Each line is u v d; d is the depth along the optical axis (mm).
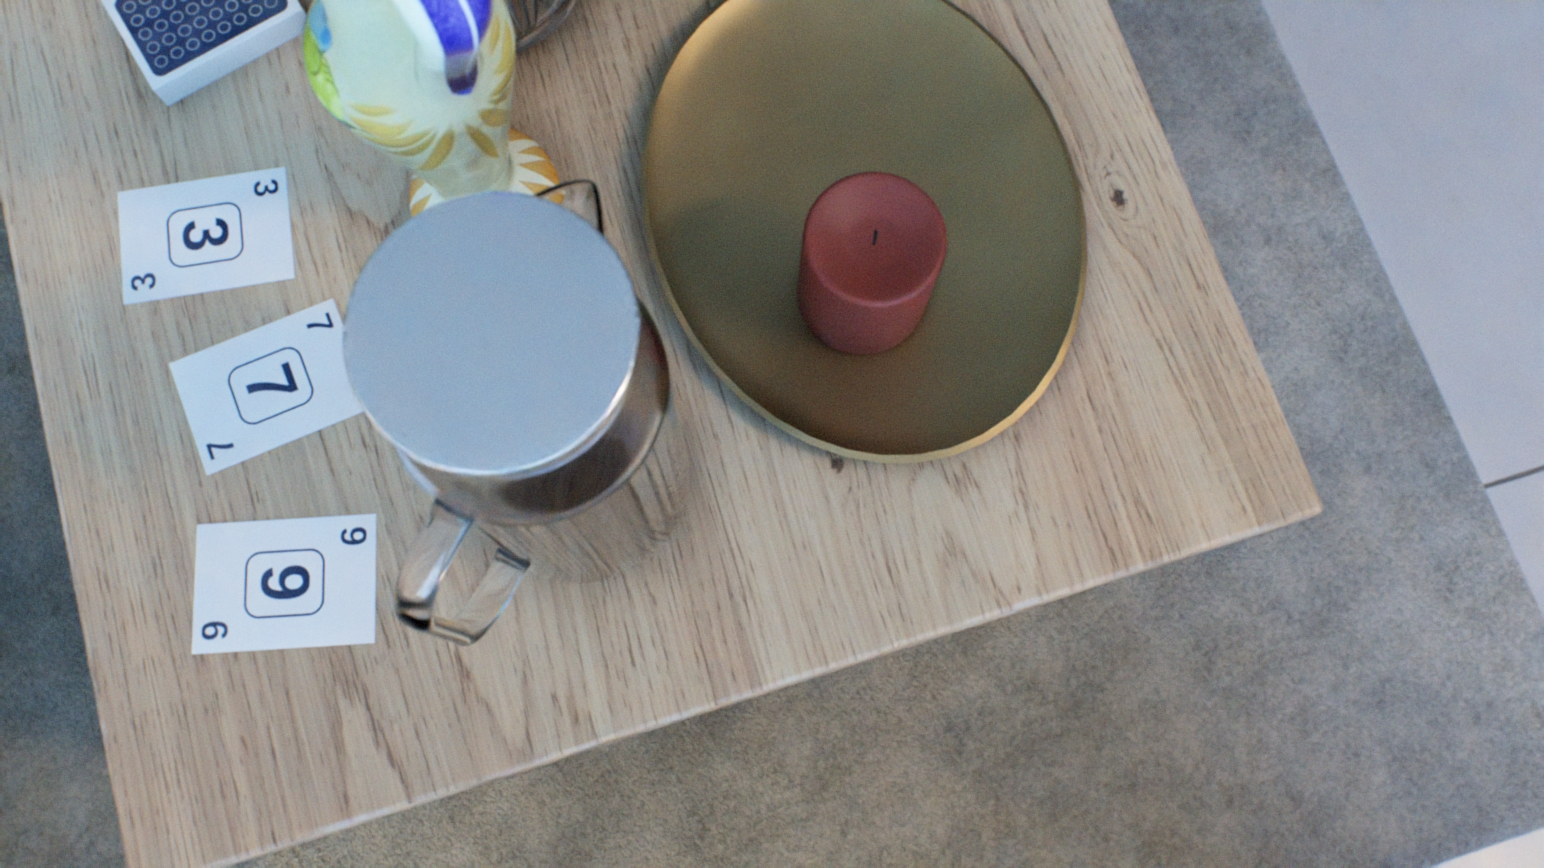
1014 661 1041
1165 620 1048
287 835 577
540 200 401
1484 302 1119
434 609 601
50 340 633
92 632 599
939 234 563
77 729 1027
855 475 617
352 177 653
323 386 627
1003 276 637
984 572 606
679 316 623
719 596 603
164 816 579
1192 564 1059
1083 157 656
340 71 471
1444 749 1024
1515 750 1024
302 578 604
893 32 668
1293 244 1126
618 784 1018
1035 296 634
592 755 1023
